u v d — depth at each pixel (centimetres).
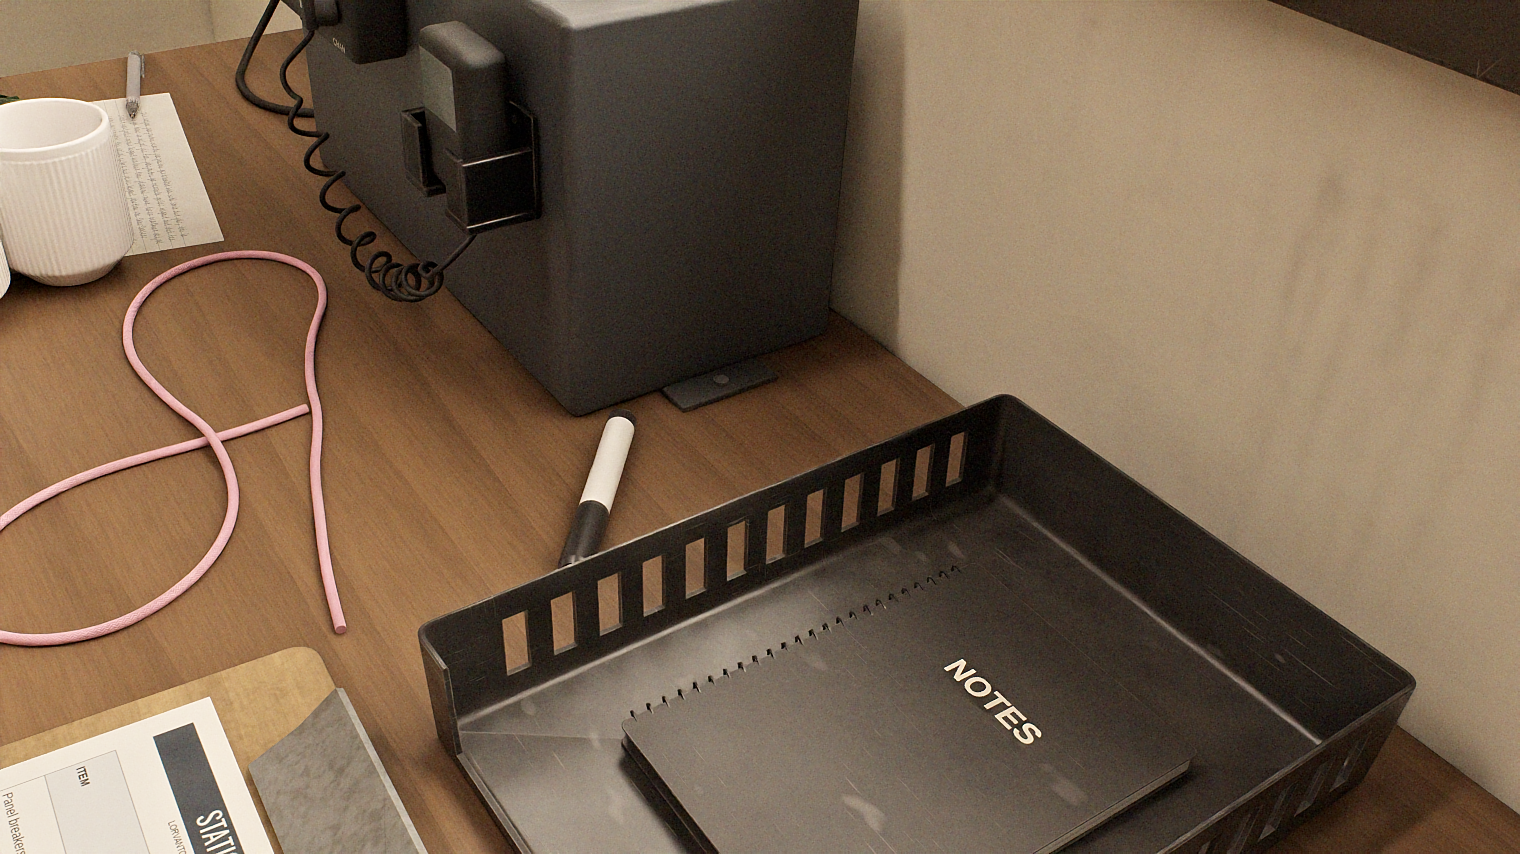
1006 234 80.1
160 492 75.9
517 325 85.8
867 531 74.7
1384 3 54.4
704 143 78.1
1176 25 66.3
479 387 85.5
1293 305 65.6
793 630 69.3
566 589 63.6
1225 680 68.1
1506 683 62.3
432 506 76.2
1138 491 70.3
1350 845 61.0
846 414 85.2
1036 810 59.6
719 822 58.2
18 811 58.3
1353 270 62.4
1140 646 69.7
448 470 78.8
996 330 83.3
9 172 85.5
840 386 87.7
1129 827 60.6
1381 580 66.1
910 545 75.0
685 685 65.9
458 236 89.4
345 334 89.5
